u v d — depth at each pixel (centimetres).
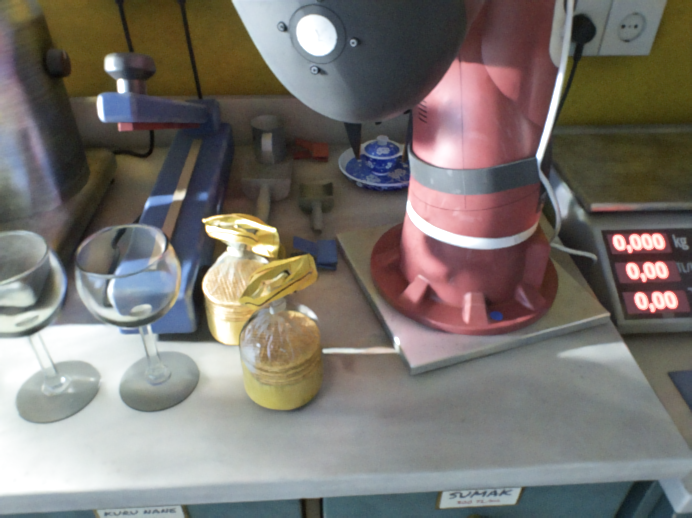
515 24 44.1
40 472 45.1
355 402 51.0
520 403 51.2
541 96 47.9
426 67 31.2
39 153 64.2
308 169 86.0
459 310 57.5
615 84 91.9
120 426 48.7
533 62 45.8
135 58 48.2
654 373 62.1
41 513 49.1
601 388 52.7
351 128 77.6
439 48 31.1
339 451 47.0
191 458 46.3
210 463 45.9
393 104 32.4
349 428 48.8
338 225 73.9
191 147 76.9
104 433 48.1
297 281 44.8
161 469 45.5
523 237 54.9
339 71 30.0
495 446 47.6
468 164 50.0
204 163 74.1
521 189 51.1
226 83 87.8
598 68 90.1
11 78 58.9
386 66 29.9
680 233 69.1
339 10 27.9
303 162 87.8
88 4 79.7
